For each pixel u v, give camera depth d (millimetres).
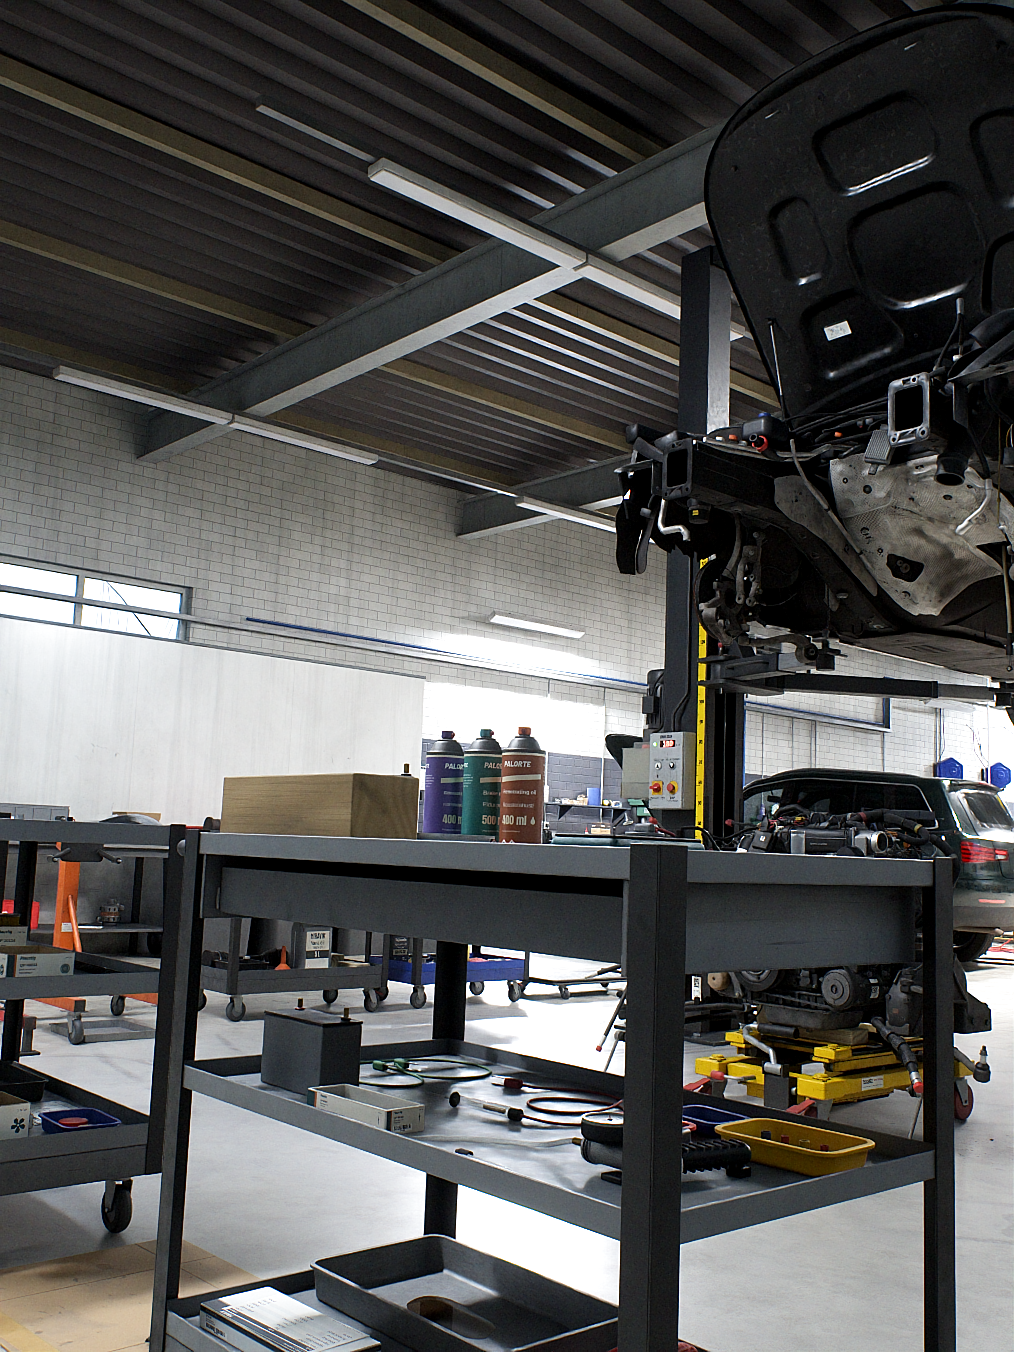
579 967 9471
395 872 1984
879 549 5158
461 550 15004
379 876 1964
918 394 4021
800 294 5358
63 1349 2118
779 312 5457
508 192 8309
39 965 2740
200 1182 3189
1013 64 4340
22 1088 3086
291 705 10285
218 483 12938
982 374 3814
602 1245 2807
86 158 7940
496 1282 1899
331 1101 1565
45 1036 5347
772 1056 3936
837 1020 4018
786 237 5278
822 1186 1277
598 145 7694
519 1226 2924
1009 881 10098
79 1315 2269
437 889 1424
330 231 8783
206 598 12752
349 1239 2779
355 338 9799
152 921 9365
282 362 10612
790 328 5469
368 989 6489
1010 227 4692
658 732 6614
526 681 15535
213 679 9840
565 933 1265
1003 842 10192
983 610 5437
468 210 7006
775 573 5558
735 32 6466
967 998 4044
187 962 1781
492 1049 2024
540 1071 1938
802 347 5486
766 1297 2517
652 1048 1131
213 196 8484
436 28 6435
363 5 6186
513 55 6869
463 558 15016
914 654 5875
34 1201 2970
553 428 12820
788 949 1335
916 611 5277
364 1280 1915
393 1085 1786
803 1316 2420
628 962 1165
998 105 4475
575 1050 5531
